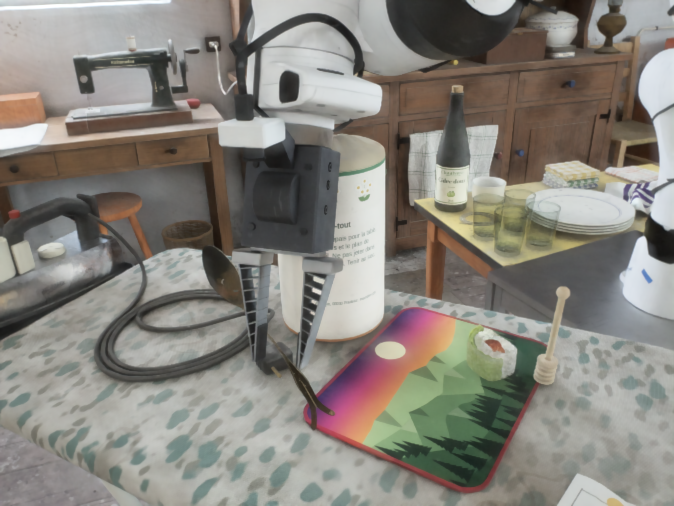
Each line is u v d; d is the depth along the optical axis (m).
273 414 0.568
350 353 0.655
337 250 0.622
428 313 0.721
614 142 2.957
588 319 0.897
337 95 0.402
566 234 1.313
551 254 1.106
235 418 0.564
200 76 2.574
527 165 2.793
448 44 0.411
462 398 0.575
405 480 0.488
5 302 0.781
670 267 0.873
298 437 0.538
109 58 2.149
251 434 0.544
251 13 0.529
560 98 2.698
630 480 0.480
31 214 0.807
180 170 2.715
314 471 0.500
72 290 0.845
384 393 0.586
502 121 2.645
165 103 2.263
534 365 0.619
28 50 2.327
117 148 2.133
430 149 2.502
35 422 0.571
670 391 0.579
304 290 0.483
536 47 2.548
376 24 0.454
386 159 2.535
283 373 0.626
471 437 0.526
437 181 1.447
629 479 0.481
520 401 0.568
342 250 0.623
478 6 0.392
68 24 2.334
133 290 0.807
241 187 2.846
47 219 0.829
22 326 0.783
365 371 0.619
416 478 0.489
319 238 0.471
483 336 0.623
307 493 0.479
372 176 0.606
